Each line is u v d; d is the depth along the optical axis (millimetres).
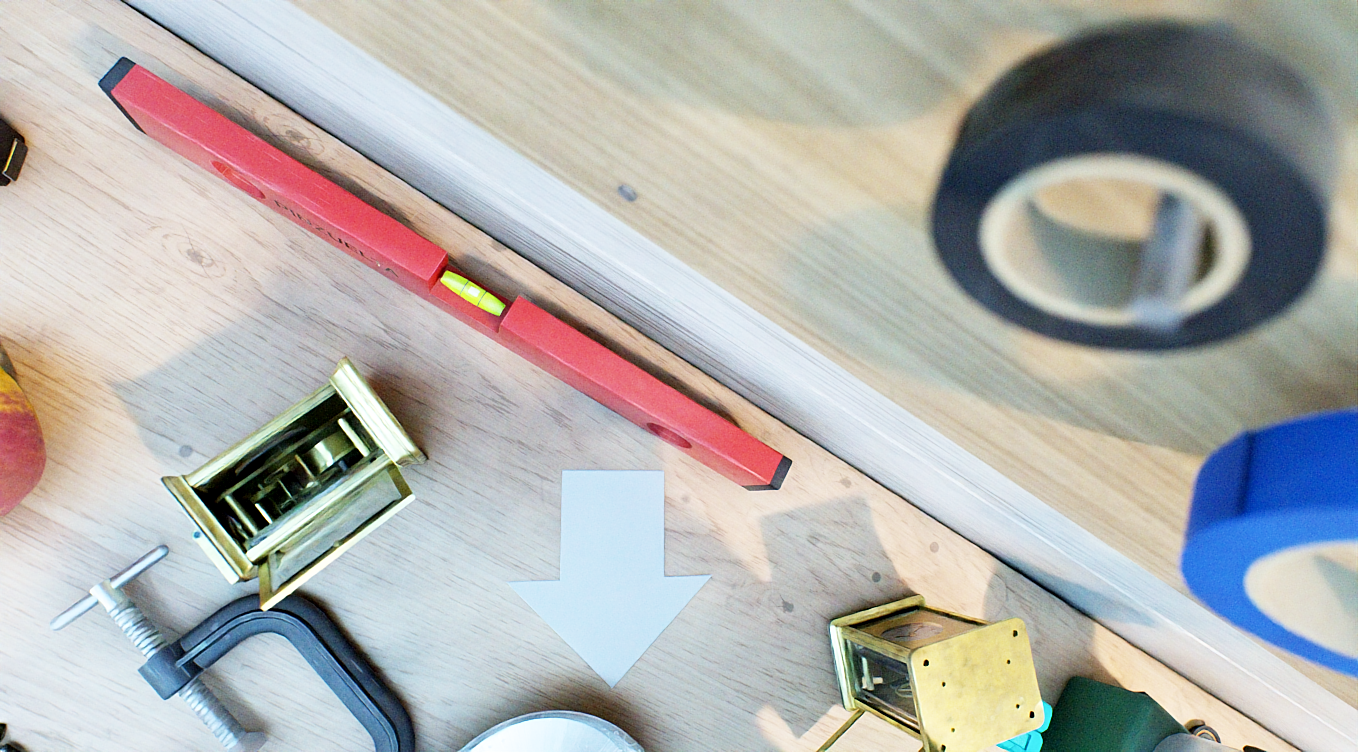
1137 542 356
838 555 529
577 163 301
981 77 168
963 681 422
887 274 260
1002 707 427
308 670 421
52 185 423
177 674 381
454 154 415
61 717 385
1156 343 142
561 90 259
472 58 270
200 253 440
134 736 392
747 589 506
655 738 472
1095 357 241
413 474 455
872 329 301
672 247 326
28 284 412
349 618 432
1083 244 151
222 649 396
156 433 418
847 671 502
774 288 312
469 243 488
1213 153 106
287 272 453
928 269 245
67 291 417
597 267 456
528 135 301
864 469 547
